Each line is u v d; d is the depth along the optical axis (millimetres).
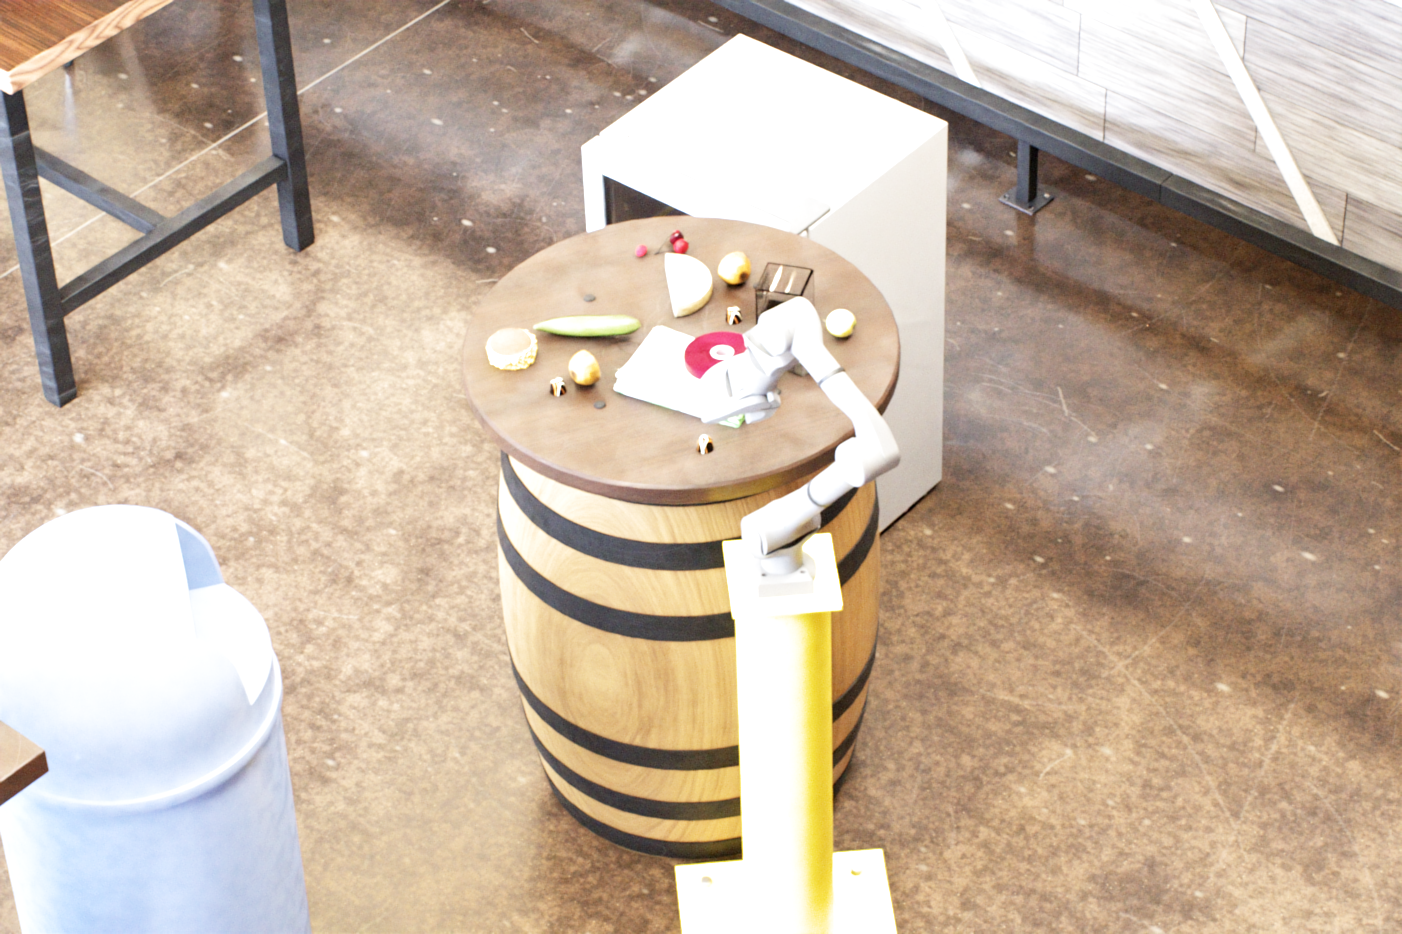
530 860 6418
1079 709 6666
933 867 6377
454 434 7316
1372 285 7276
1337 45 7269
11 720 5459
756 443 5814
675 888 6357
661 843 6364
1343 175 7435
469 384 5949
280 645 6859
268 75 7519
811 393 5906
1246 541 7003
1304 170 7500
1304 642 6784
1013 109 7746
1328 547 6983
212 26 8467
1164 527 7040
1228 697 6679
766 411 5586
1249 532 7022
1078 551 6995
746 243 6218
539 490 5978
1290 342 7463
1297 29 7318
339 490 7195
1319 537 7006
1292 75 7389
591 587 5988
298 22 8470
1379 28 7174
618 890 6357
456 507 7146
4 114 6951
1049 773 6544
